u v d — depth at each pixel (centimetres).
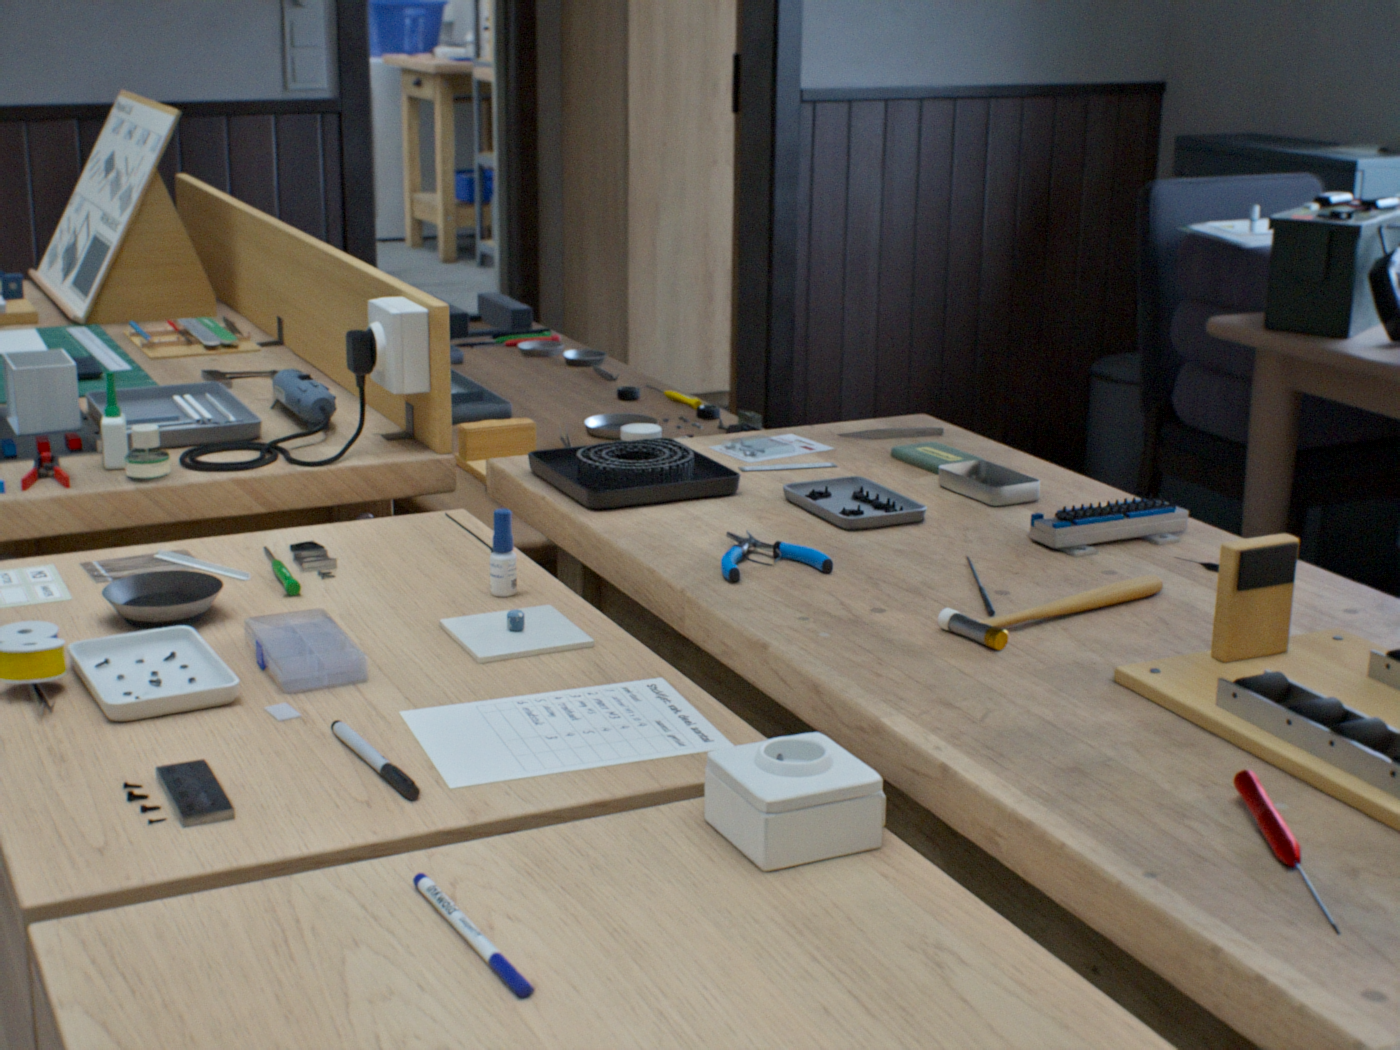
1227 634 139.5
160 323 268.6
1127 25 488.9
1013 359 499.3
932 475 194.8
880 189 469.4
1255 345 329.1
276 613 167.3
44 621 164.6
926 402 491.0
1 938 132.3
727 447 203.0
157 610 160.9
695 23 563.3
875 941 112.8
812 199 462.2
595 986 107.5
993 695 136.9
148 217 266.6
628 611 184.7
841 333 475.1
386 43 922.1
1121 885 109.4
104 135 298.2
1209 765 125.5
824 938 113.1
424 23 923.6
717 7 565.0
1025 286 495.1
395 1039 102.1
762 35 451.6
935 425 215.6
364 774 134.8
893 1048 101.8
